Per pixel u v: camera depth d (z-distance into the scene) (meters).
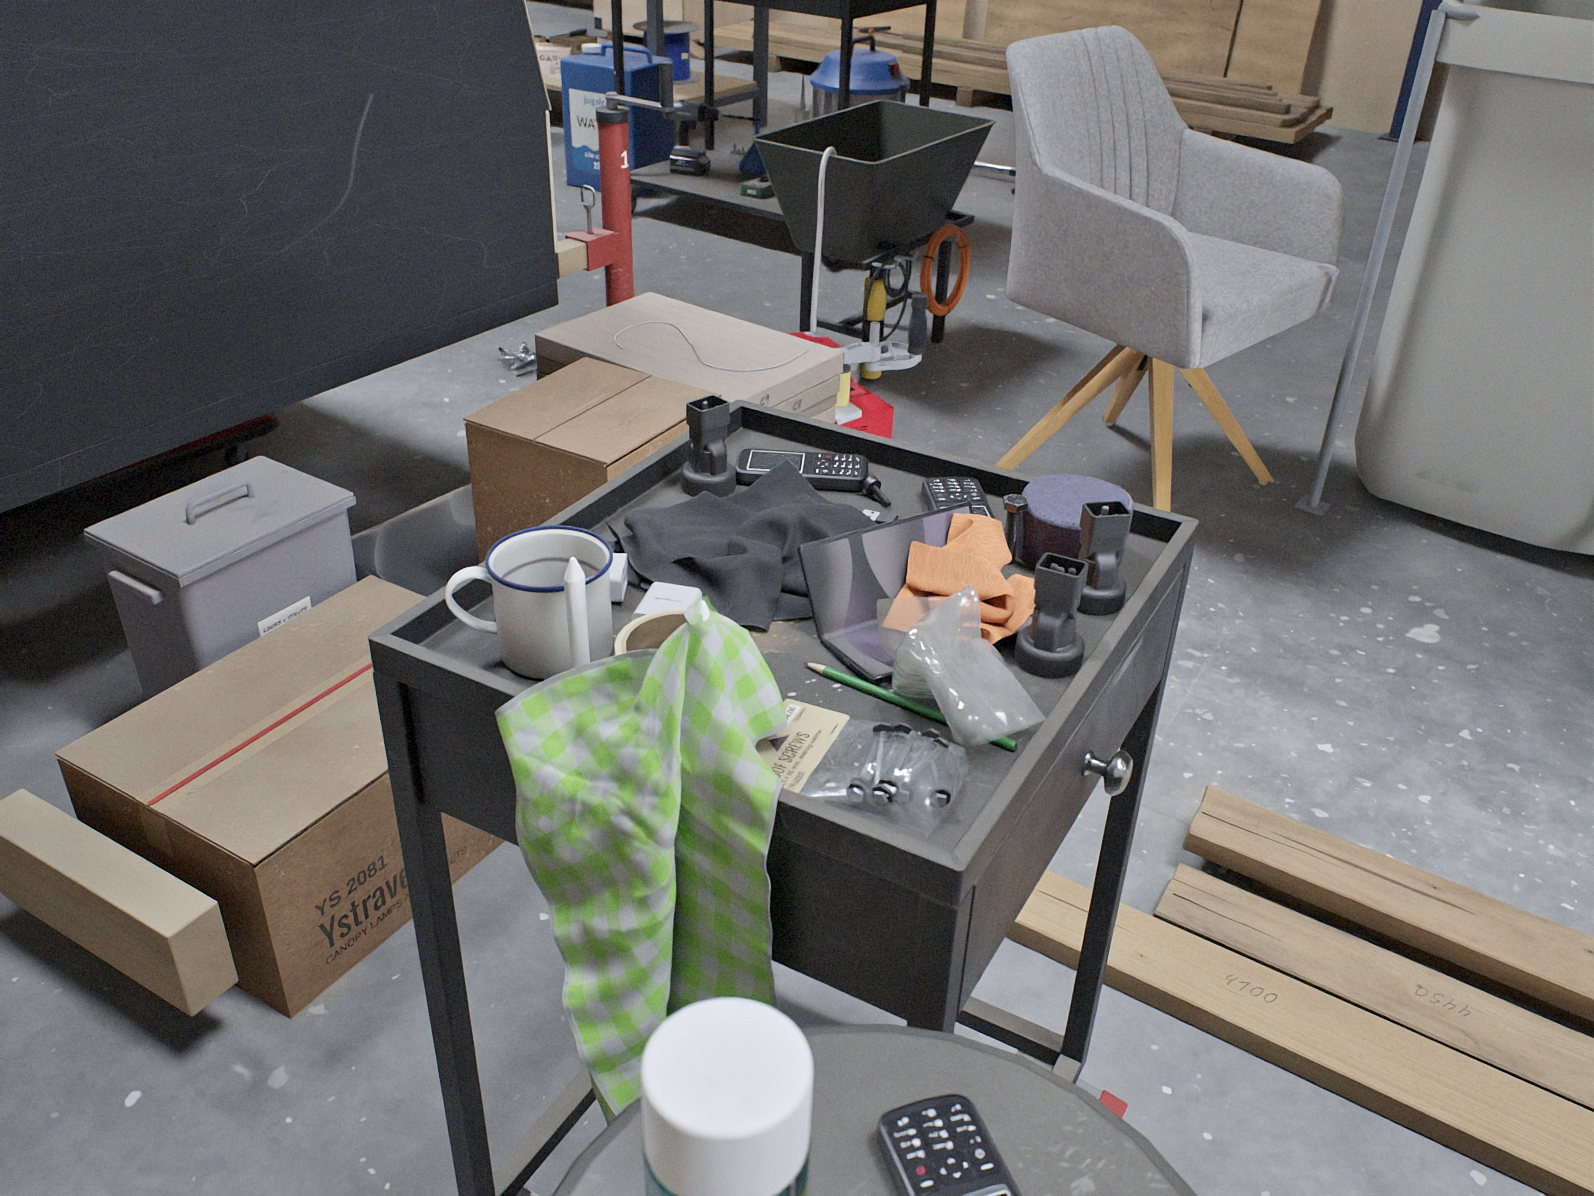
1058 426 2.903
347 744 1.713
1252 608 2.550
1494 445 2.658
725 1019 0.499
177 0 1.766
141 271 1.847
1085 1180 0.661
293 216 2.011
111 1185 1.467
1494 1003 1.699
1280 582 2.635
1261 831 1.901
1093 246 2.532
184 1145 1.511
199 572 1.817
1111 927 1.387
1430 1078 1.597
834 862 0.844
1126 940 1.769
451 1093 1.215
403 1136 1.530
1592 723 2.275
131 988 1.697
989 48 6.243
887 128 3.538
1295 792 2.096
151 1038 1.633
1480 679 2.375
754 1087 0.474
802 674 0.985
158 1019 1.657
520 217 2.380
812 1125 0.682
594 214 4.538
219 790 1.631
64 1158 1.493
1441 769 2.156
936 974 0.832
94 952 1.620
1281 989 1.706
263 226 1.976
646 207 4.627
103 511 2.720
